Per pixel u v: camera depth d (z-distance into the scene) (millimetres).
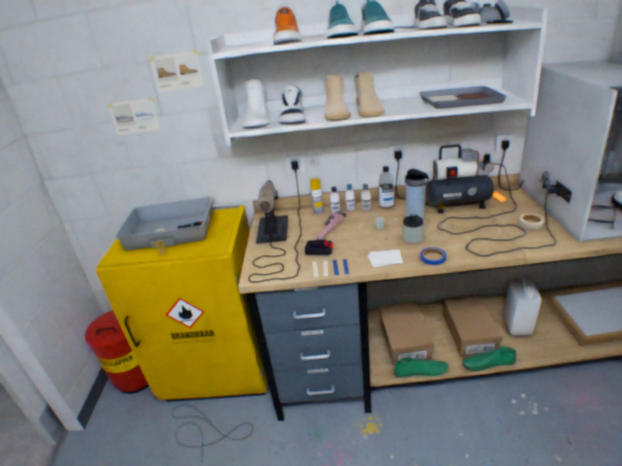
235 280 1737
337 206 1989
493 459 1754
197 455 1923
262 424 2045
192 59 1736
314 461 1848
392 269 1568
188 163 1982
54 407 1993
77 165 1965
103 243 2197
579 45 1739
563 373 2095
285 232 1871
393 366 2059
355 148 1971
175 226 1943
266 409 2121
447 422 1944
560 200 1693
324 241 1715
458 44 1735
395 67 1781
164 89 1796
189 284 1741
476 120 1910
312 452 1888
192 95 1817
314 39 1519
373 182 2060
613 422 1812
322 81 1805
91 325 2189
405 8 1659
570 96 1533
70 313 2117
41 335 1872
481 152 1992
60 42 1676
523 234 1666
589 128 1442
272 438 1971
